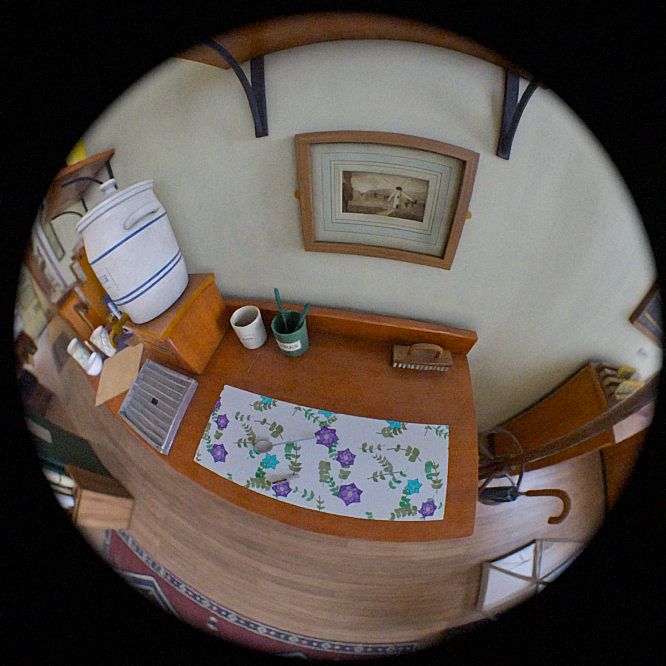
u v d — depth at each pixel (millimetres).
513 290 355
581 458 677
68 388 1046
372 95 155
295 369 471
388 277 427
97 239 151
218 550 591
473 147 179
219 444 341
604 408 257
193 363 418
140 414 334
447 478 295
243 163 269
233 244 424
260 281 505
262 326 494
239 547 638
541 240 244
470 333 446
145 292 278
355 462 333
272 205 341
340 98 166
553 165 125
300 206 320
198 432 353
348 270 435
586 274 227
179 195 316
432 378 448
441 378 446
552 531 400
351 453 345
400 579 520
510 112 97
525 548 399
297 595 455
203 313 437
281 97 165
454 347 476
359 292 476
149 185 202
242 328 443
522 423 763
